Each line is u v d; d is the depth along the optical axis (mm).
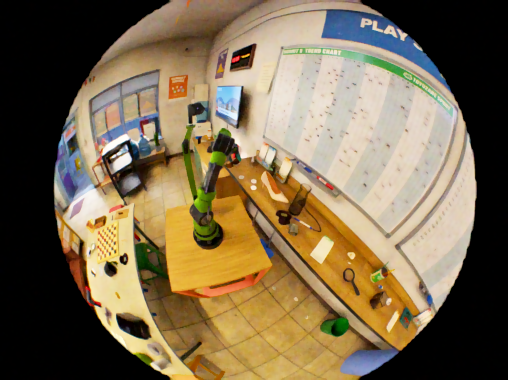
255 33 638
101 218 525
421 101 148
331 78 471
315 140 720
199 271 513
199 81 1962
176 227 656
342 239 707
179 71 1516
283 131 900
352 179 605
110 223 571
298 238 681
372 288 439
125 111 1282
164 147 2301
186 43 1067
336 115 555
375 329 210
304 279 1252
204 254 588
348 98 460
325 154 698
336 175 681
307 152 798
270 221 742
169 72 1390
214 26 794
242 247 668
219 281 503
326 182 716
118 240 525
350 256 596
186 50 1214
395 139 351
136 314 221
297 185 957
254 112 1112
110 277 277
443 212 162
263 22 494
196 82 1940
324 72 479
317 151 736
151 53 743
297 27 379
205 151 1609
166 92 1673
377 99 343
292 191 974
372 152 471
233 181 1413
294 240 668
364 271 535
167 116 2051
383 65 210
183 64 1445
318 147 721
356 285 471
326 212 806
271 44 618
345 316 790
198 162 1886
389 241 473
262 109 1014
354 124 497
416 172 298
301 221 761
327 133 641
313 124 690
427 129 184
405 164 341
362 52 245
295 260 1291
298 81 633
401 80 182
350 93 438
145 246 850
